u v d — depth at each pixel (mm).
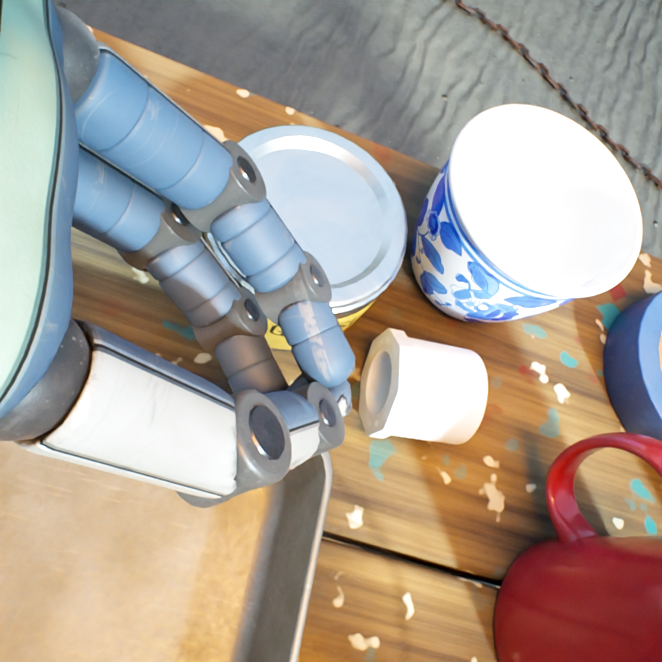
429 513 253
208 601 214
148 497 220
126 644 202
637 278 335
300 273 152
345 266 223
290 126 235
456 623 240
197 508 224
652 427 280
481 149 264
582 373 301
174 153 125
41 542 206
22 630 196
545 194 282
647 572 185
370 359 257
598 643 187
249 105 301
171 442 99
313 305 154
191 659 206
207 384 112
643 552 196
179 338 249
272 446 120
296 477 222
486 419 276
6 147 70
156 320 249
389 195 237
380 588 236
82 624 201
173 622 209
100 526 213
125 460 96
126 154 121
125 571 210
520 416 282
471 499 260
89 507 214
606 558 208
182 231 152
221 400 111
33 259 71
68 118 84
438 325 287
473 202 299
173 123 123
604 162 254
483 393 232
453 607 242
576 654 195
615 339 304
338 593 231
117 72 111
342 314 222
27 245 71
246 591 218
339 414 159
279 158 232
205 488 112
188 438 102
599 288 224
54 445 87
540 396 289
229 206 143
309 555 191
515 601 234
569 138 256
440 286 259
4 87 71
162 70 293
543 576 228
